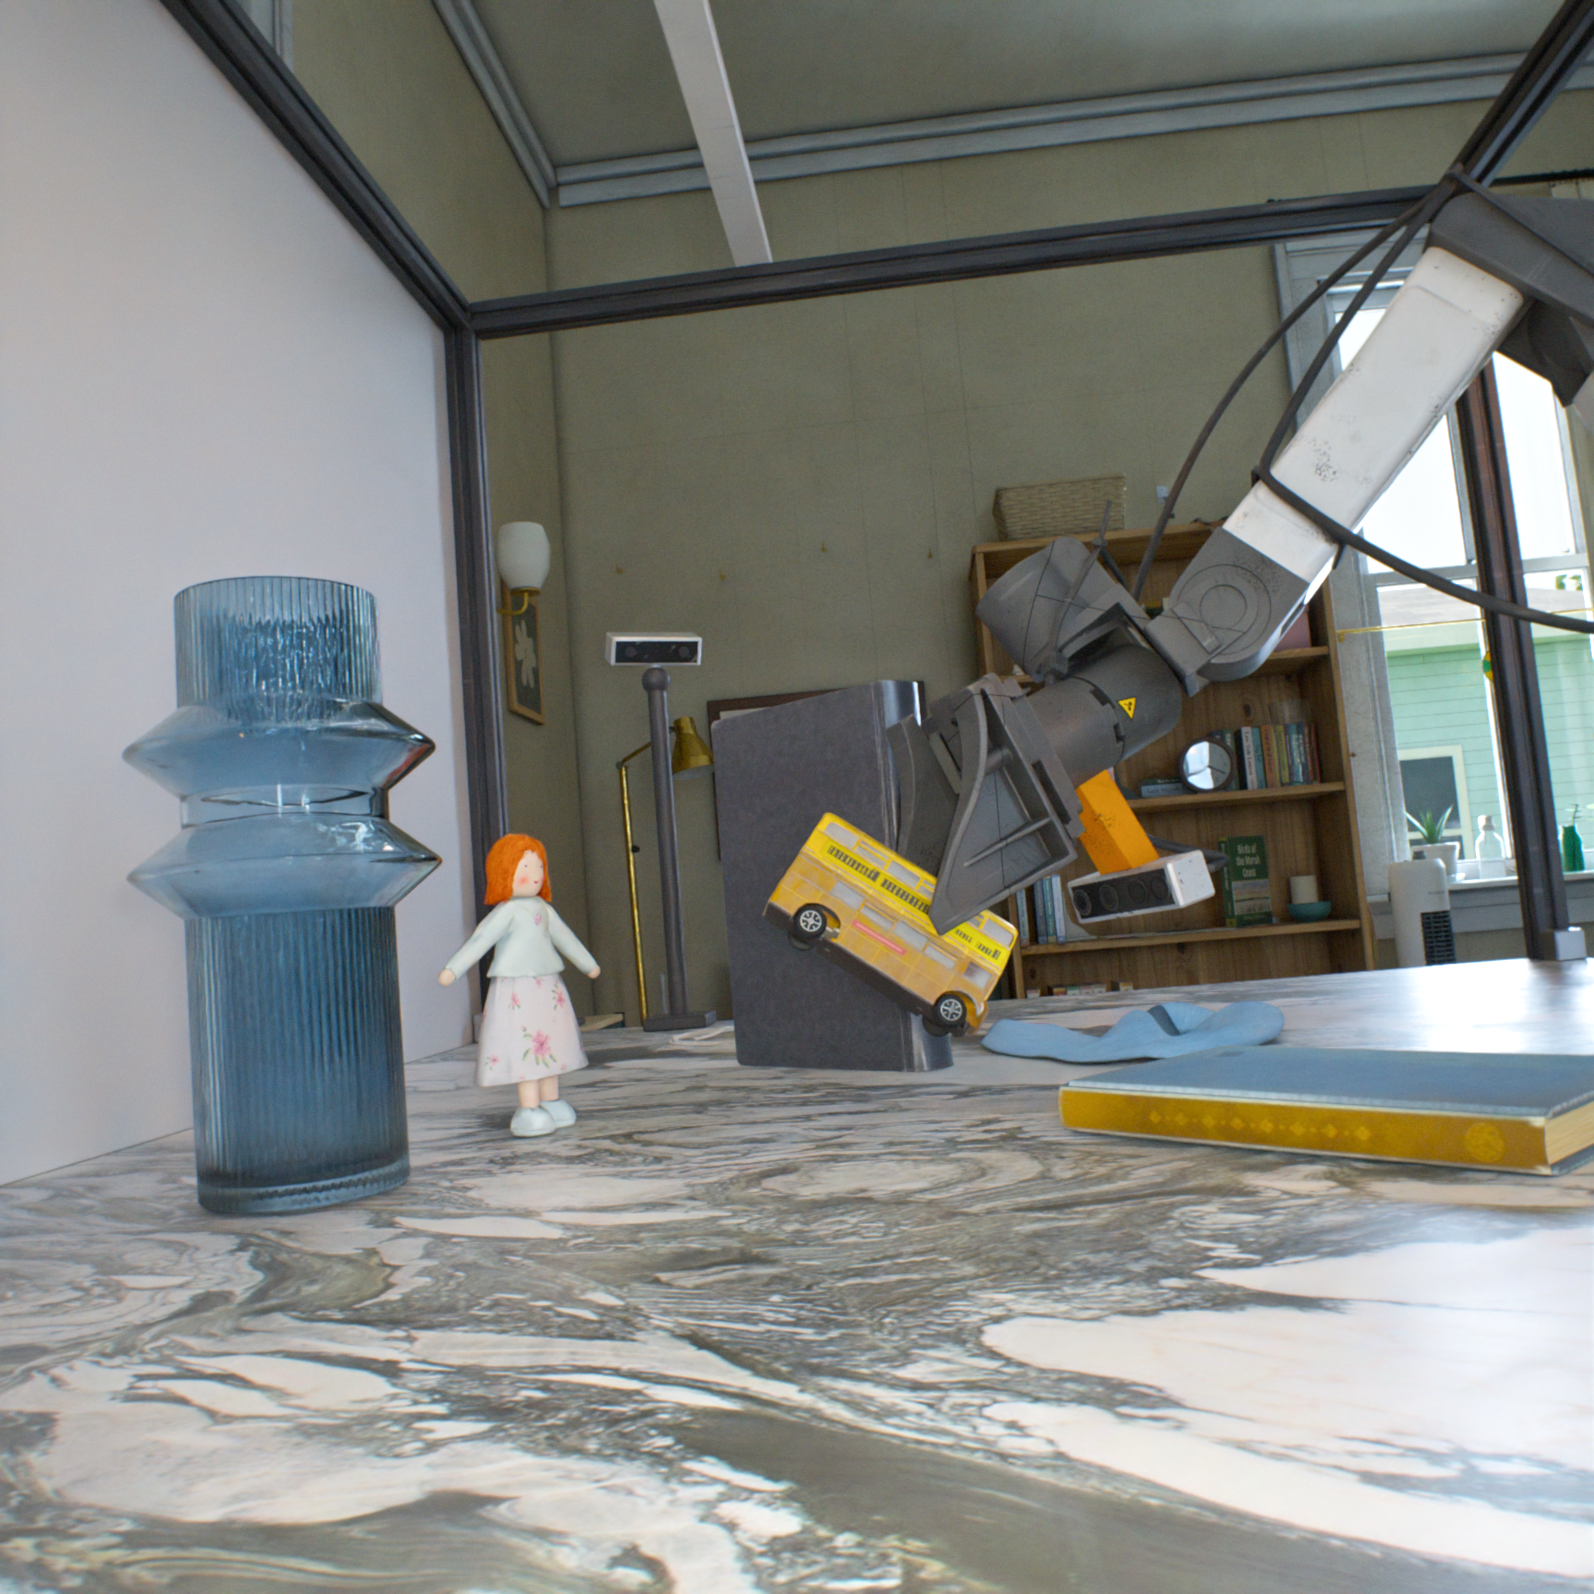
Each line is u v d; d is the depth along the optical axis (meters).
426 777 1.176
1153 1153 0.475
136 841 0.729
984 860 0.638
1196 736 3.545
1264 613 0.671
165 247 0.809
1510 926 3.443
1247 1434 0.226
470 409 1.313
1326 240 3.617
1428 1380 0.242
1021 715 0.652
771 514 3.736
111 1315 0.362
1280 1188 0.405
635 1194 0.478
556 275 3.854
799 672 3.693
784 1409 0.257
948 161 3.770
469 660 1.292
